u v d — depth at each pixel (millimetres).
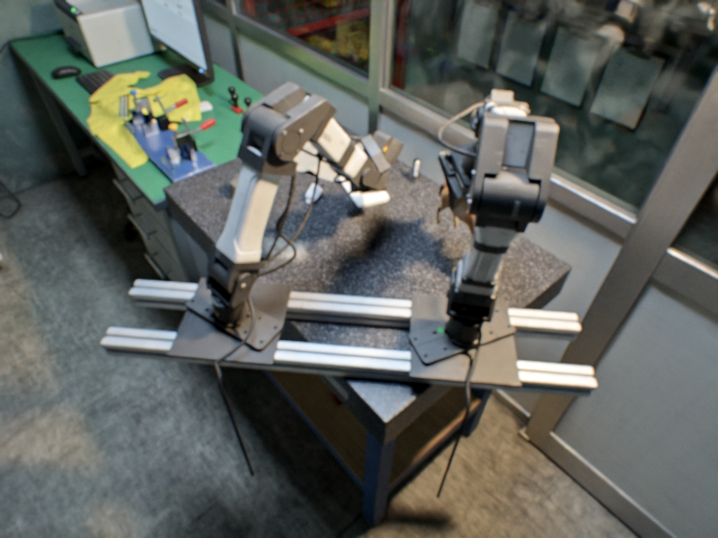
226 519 1501
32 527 1477
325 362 882
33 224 2474
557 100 2316
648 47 1913
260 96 1877
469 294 827
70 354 1921
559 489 1579
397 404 869
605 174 2303
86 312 2073
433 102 2934
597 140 2256
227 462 1626
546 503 1548
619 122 2119
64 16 2039
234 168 1388
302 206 1268
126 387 1821
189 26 1706
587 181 2392
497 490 1574
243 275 845
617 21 1961
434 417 1471
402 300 1043
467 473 1612
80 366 1883
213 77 1791
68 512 1509
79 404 1769
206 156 1574
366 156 948
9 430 1695
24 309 2079
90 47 1967
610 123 2173
